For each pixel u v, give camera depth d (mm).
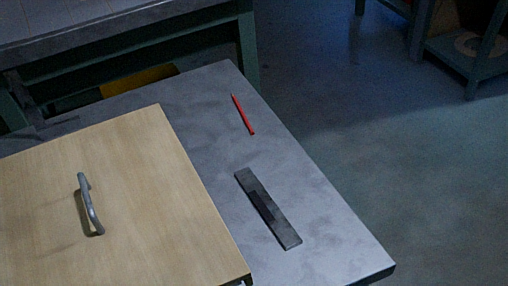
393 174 1810
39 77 958
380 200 1735
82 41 912
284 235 669
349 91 2163
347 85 2194
